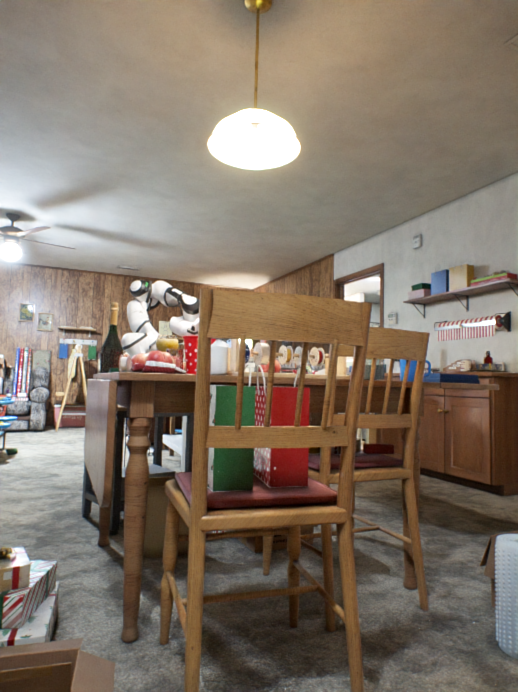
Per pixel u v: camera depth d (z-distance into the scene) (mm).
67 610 1493
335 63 2495
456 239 4231
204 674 1188
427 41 2318
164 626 1315
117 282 7665
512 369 3640
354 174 3804
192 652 940
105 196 4406
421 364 1631
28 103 2937
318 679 1180
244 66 2538
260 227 5168
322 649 1314
